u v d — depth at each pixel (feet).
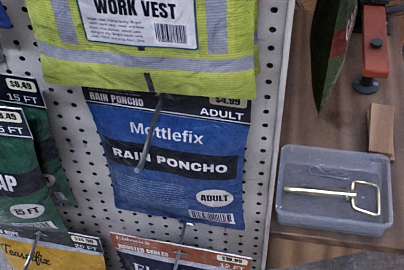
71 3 1.555
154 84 1.809
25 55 2.250
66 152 2.712
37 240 2.904
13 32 2.165
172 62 1.686
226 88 1.777
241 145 2.174
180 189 2.435
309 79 4.033
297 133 3.700
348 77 4.032
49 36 1.688
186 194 2.454
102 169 2.769
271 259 3.686
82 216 3.159
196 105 2.066
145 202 2.607
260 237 2.996
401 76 4.020
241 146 2.178
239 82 1.745
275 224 3.249
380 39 3.674
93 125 2.516
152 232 3.165
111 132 2.267
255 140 2.400
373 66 3.563
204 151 2.209
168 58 1.673
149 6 1.518
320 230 3.212
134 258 2.994
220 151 2.194
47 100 2.439
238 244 3.092
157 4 1.506
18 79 2.086
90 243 2.908
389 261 4.860
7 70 2.349
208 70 1.695
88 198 3.000
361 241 3.156
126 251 2.980
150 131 1.922
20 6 2.058
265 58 2.042
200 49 1.620
